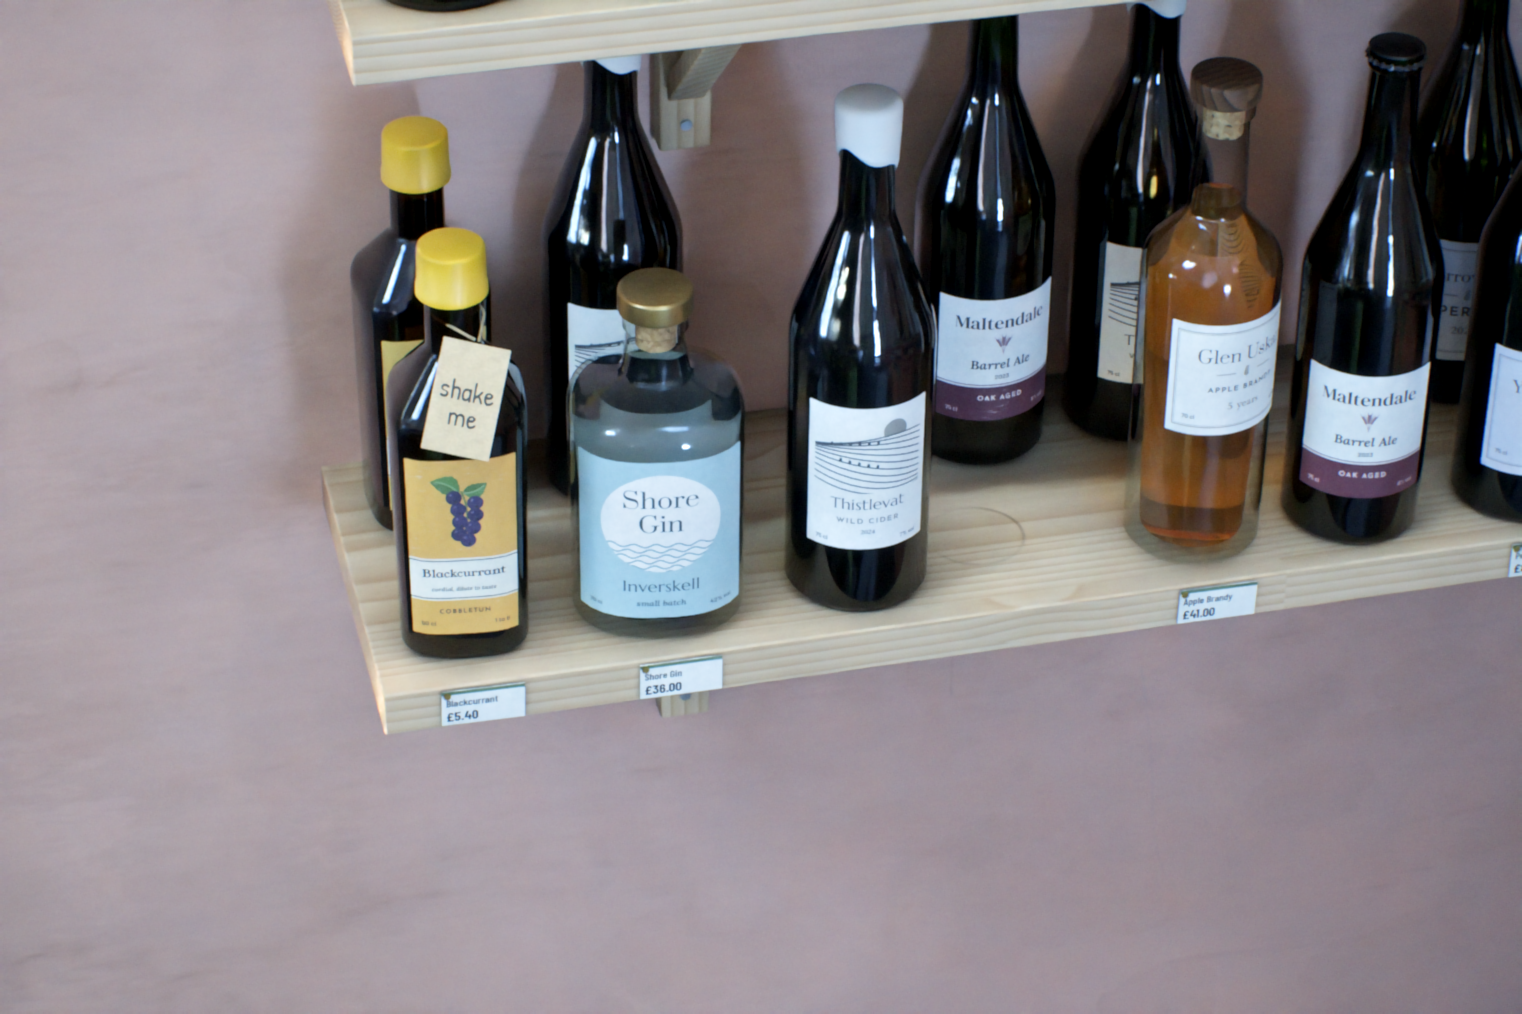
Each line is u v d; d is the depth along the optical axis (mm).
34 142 2226
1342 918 2786
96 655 2425
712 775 2586
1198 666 2629
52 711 2440
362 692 2486
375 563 2309
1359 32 2387
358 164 2281
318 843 2543
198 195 2268
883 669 2570
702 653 2246
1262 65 2384
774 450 2402
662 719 2551
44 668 2422
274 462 2379
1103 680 2617
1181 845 2713
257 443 2369
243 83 2236
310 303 2325
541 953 2636
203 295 2305
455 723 2231
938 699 2594
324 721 2492
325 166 2277
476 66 2010
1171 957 2769
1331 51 2390
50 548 2375
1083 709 2627
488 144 2294
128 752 2470
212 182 2266
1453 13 2395
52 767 2463
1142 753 2660
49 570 2384
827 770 2605
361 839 2549
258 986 2596
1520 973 2859
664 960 2663
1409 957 2823
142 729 2463
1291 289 2479
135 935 2550
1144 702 2636
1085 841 2691
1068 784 2660
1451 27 2400
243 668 2455
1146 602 2299
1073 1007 2773
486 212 2318
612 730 2547
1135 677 2622
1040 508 2358
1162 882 2728
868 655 2274
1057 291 2440
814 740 2589
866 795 2625
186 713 2464
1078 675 2610
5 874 2500
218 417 2353
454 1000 2641
